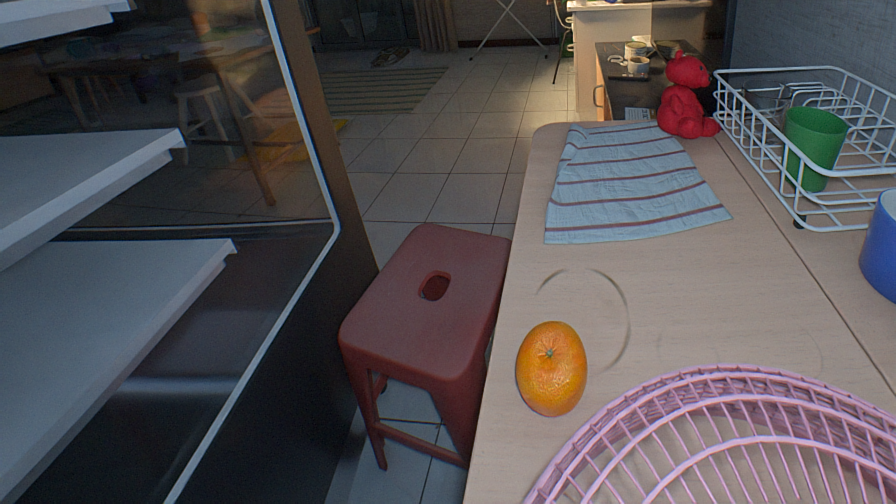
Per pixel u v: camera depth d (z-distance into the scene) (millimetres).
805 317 292
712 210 428
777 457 203
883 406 221
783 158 441
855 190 413
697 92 944
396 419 696
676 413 161
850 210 383
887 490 176
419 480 597
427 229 738
